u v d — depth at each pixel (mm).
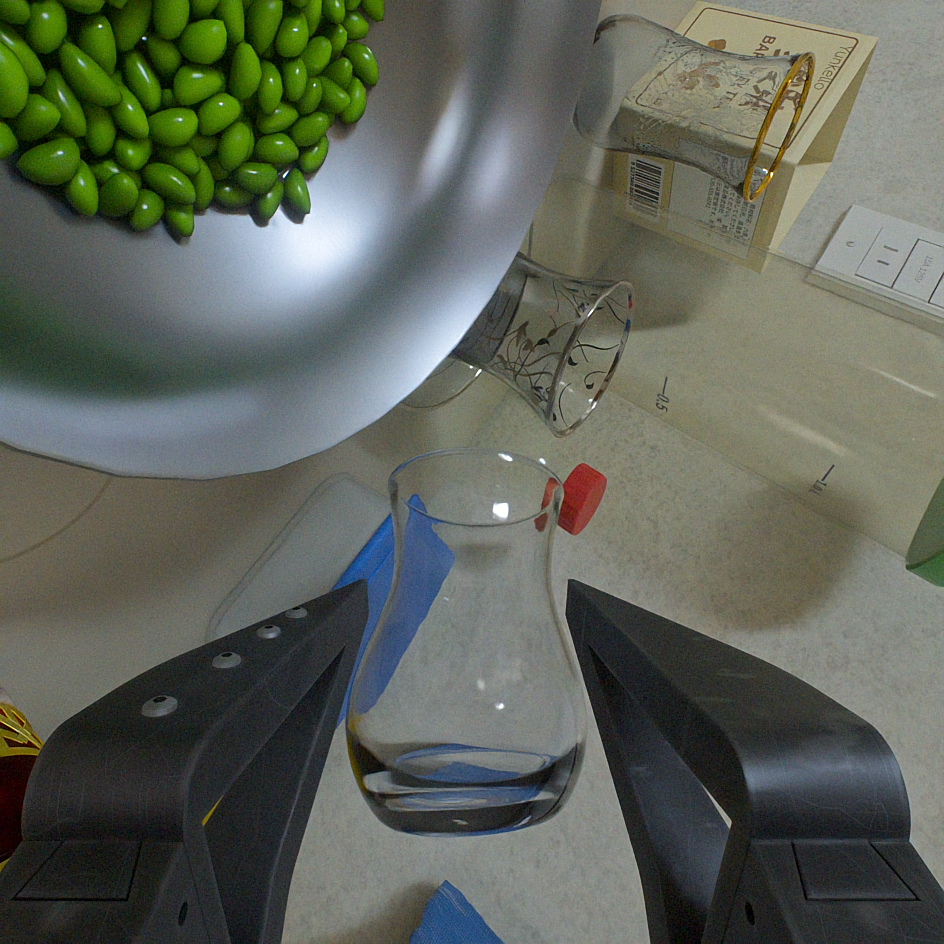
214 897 73
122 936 57
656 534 344
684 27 349
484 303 177
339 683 122
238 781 103
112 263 135
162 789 65
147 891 61
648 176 355
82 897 60
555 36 162
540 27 163
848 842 65
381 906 294
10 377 97
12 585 176
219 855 93
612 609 117
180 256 150
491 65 172
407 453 327
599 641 118
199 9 127
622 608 117
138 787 65
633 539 346
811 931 57
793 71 229
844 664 296
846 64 308
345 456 281
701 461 357
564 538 355
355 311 176
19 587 178
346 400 159
